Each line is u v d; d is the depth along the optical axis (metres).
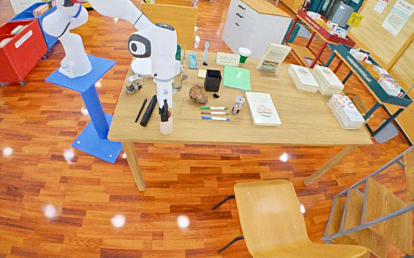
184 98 1.001
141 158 1.553
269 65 1.280
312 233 1.371
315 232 1.379
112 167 1.453
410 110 2.337
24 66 1.723
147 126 0.847
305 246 0.837
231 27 2.844
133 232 1.188
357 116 1.073
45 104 1.704
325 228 1.409
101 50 2.444
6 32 1.718
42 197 1.175
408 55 2.381
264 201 1.029
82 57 0.992
